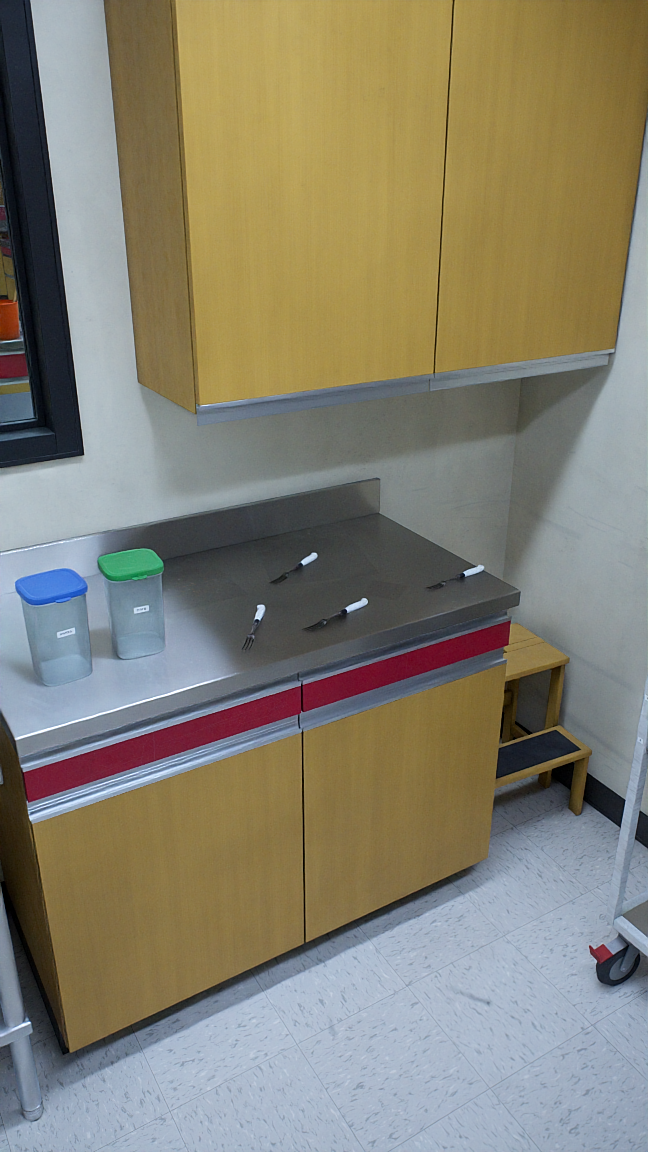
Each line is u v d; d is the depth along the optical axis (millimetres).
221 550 2293
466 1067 1999
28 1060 1818
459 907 2422
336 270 1833
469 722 2196
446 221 1926
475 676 2145
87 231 1894
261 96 1630
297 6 1606
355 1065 2003
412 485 2601
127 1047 2043
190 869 1899
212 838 1899
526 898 2452
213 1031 2079
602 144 2066
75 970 1837
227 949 2045
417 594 2065
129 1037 2065
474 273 2012
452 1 1754
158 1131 1869
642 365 2283
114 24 1735
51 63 1750
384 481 2543
